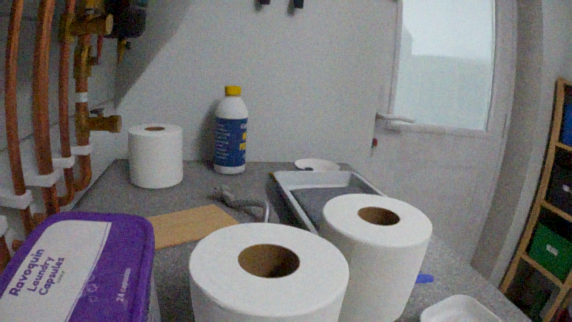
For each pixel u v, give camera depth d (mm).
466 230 1316
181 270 346
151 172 555
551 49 944
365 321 269
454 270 374
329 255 225
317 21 726
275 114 775
